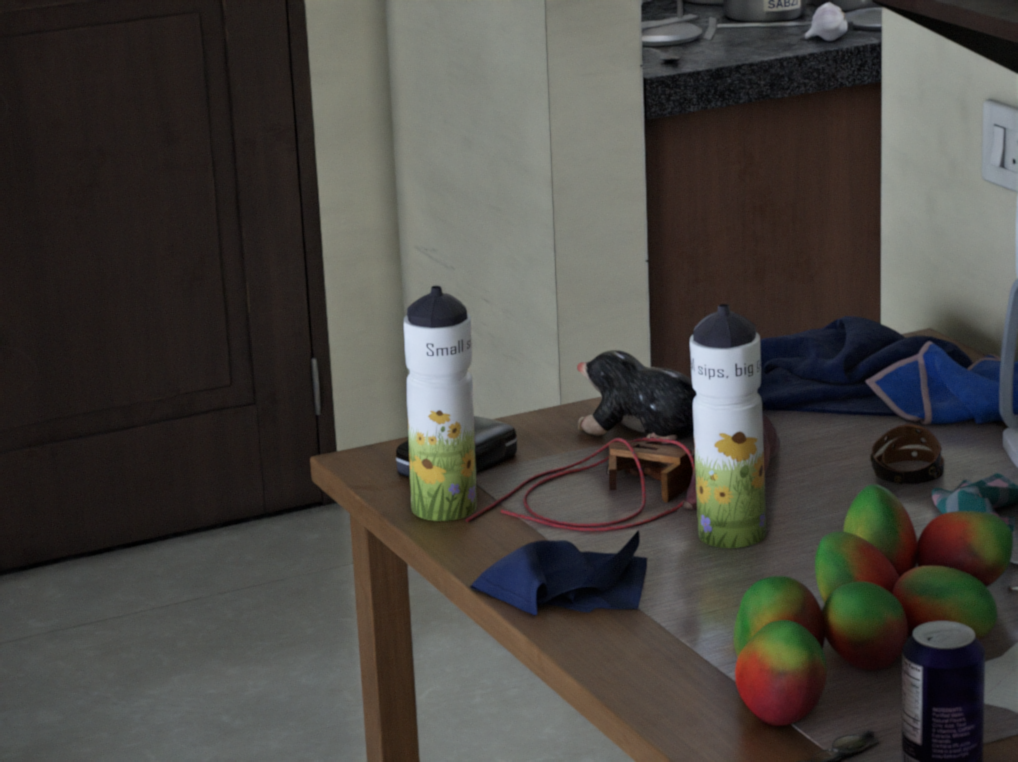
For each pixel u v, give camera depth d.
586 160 3.809
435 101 4.135
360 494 2.511
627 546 2.271
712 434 2.312
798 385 2.693
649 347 3.951
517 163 3.892
